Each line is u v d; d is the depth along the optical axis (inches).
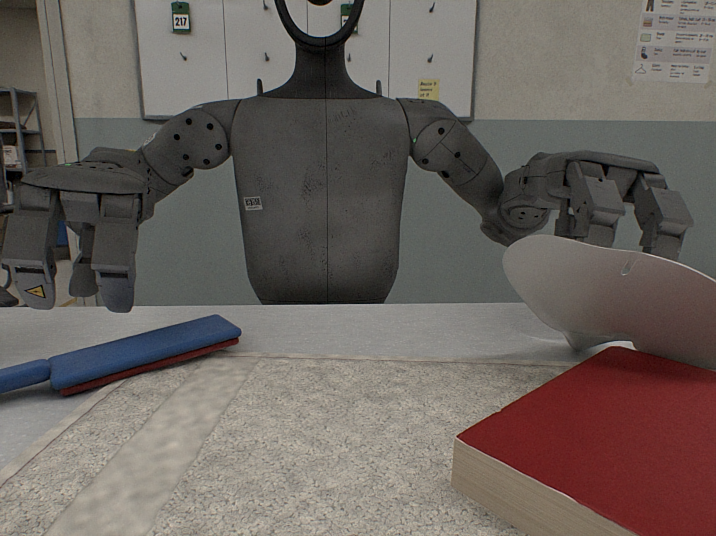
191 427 10.89
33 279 13.87
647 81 70.36
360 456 9.87
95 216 14.76
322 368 14.01
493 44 68.37
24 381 12.32
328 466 9.55
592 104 70.85
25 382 12.34
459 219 74.17
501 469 7.97
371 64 67.80
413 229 74.27
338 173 21.05
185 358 14.10
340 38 20.73
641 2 67.77
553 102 70.57
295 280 22.52
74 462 9.62
